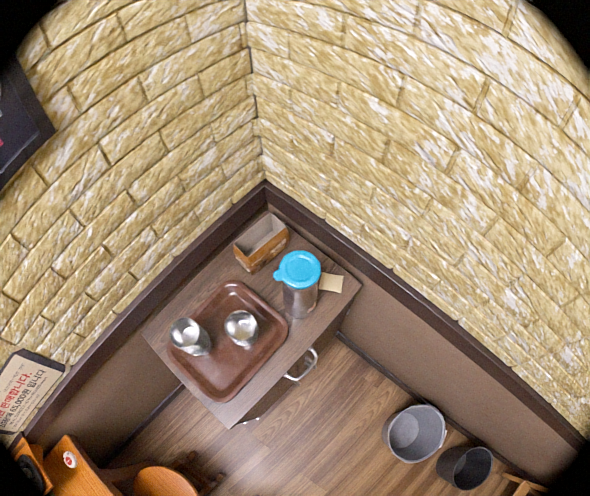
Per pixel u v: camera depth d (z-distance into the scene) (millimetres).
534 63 219
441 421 1181
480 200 449
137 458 1298
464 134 381
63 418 735
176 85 492
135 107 448
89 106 372
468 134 376
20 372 492
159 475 926
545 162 300
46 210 409
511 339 598
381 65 400
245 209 926
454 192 475
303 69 507
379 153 543
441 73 335
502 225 437
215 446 1365
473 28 247
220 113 625
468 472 1161
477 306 638
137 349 928
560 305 424
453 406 1172
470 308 653
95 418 921
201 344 703
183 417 1430
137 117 466
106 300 679
